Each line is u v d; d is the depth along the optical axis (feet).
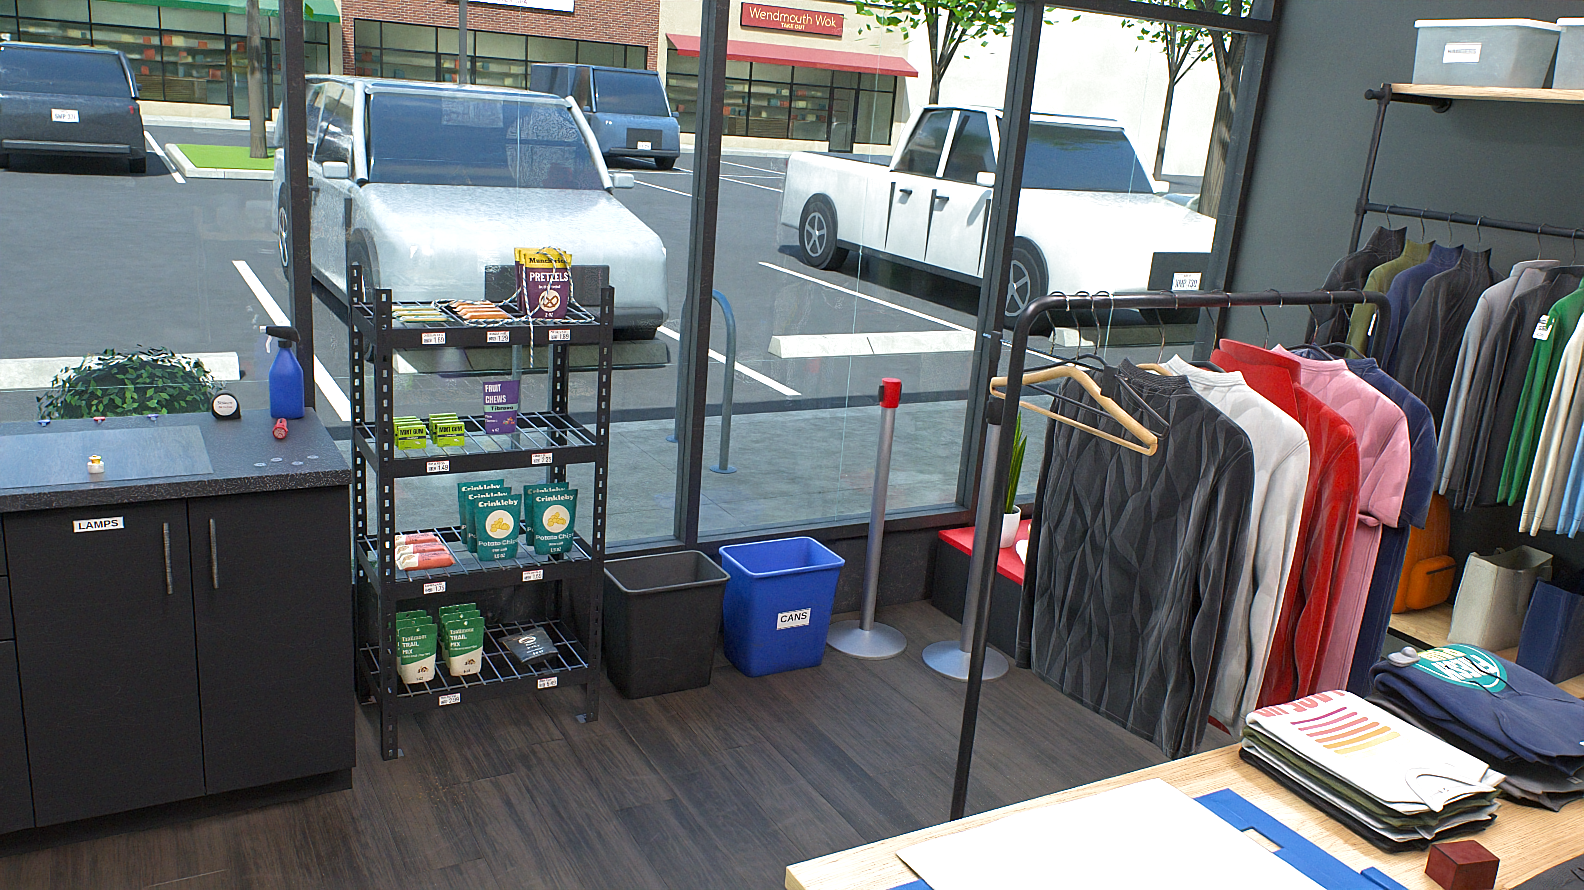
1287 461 6.861
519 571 11.035
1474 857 5.764
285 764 9.861
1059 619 7.837
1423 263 12.602
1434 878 5.835
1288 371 7.236
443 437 10.614
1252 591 7.213
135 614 8.976
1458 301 12.512
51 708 8.875
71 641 8.814
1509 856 6.098
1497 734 6.604
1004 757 11.810
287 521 9.323
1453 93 12.626
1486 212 13.372
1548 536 13.038
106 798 9.247
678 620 12.260
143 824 9.669
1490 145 13.282
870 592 13.865
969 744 7.161
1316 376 7.655
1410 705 7.050
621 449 20.706
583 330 10.681
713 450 21.073
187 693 9.321
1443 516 13.561
